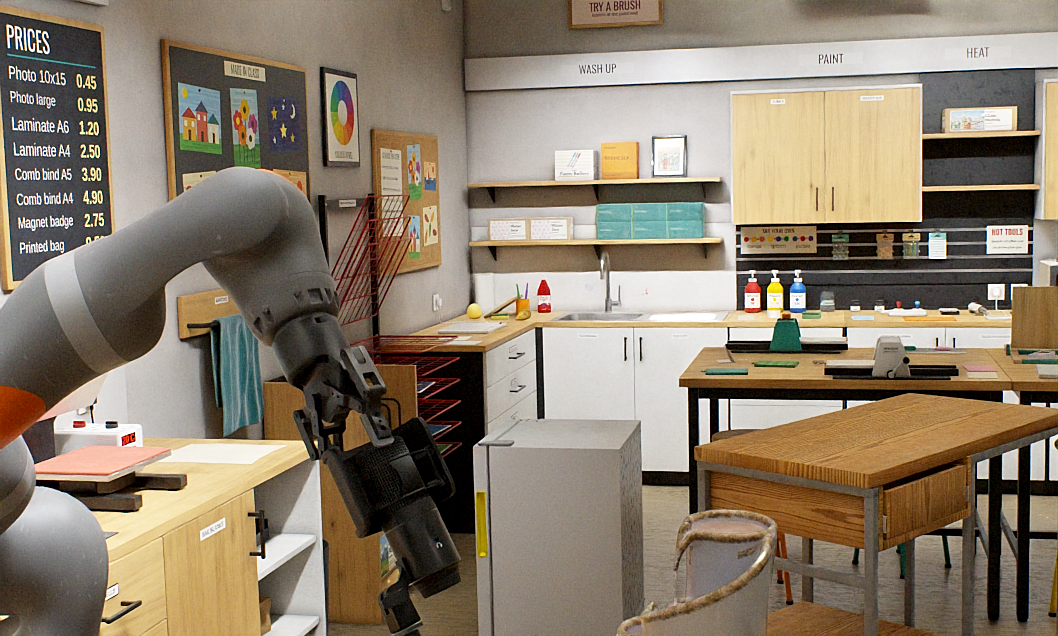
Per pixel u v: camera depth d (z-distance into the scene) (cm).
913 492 306.5
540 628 401.9
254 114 490.2
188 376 445.0
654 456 709.6
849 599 514.9
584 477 394.2
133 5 410.6
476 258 783.2
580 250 769.0
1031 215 712.2
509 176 774.9
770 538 171.3
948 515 319.0
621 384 709.4
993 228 716.6
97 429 345.4
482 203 780.2
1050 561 558.9
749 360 543.2
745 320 698.1
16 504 158.8
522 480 398.2
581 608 398.6
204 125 451.6
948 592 520.7
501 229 759.7
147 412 418.6
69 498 178.1
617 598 396.0
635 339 705.2
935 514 314.4
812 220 707.3
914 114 690.3
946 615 493.5
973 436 332.0
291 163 523.5
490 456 399.5
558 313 760.0
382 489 131.6
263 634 379.1
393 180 642.9
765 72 731.1
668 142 750.6
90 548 174.9
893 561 564.3
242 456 370.0
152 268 135.8
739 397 499.3
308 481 391.1
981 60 706.0
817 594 522.1
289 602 396.5
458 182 760.4
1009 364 514.2
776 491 316.1
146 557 290.3
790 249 741.3
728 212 749.4
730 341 582.7
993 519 482.8
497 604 404.0
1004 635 470.7
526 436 414.1
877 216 699.7
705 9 740.5
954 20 712.5
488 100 773.0
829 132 700.6
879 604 508.1
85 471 307.8
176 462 364.8
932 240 722.1
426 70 701.8
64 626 173.0
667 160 748.9
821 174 703.8
